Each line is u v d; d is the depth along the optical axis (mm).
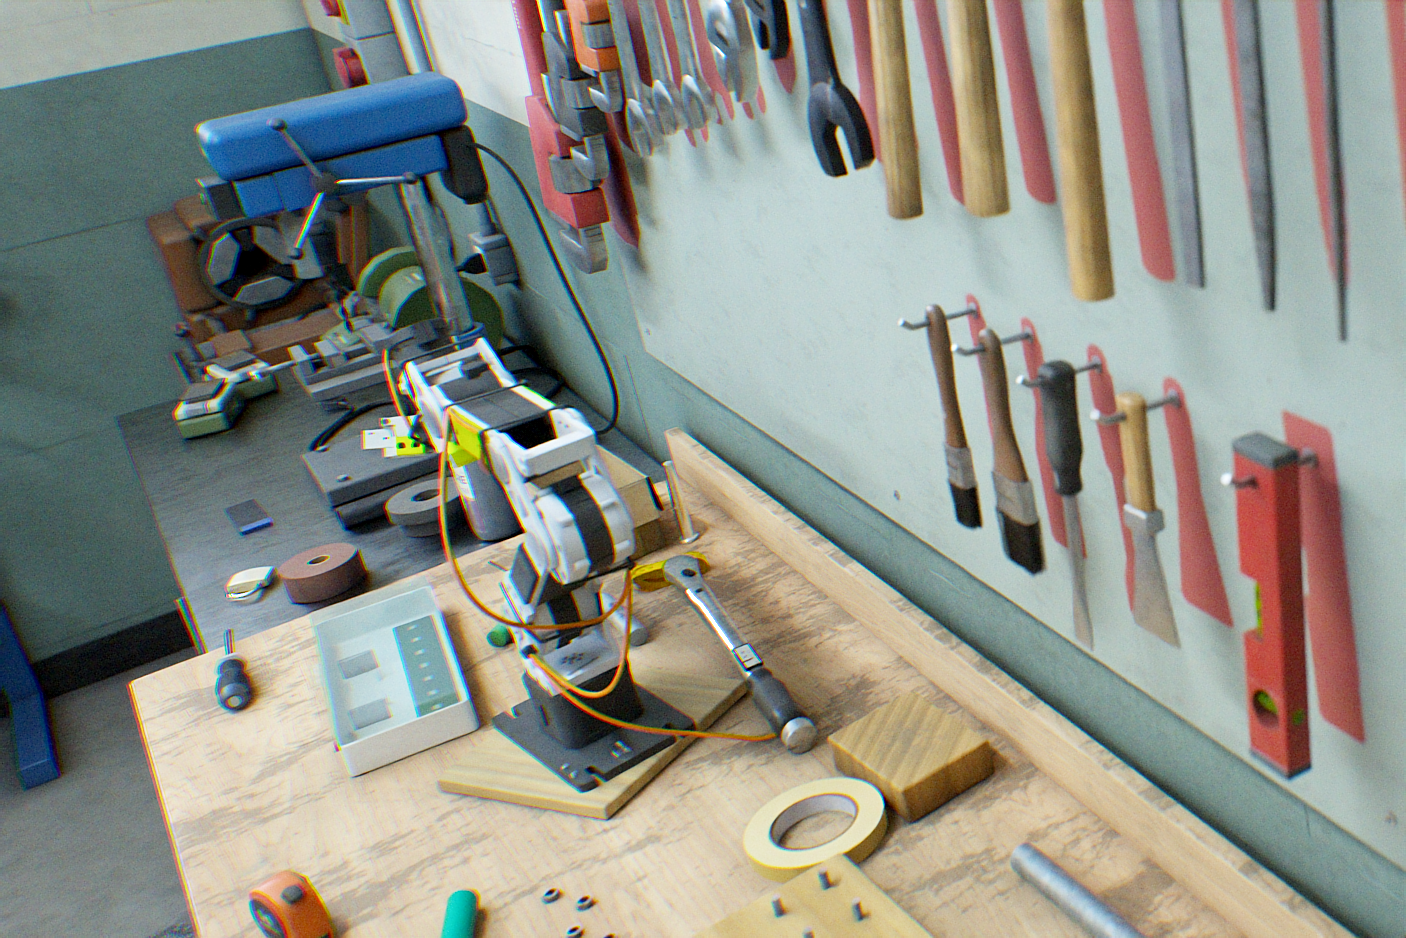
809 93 1525
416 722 1781
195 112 3773
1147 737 1489
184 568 2387
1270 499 1027
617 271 2410
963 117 1177
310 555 2286
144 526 3894
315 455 2647
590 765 1685
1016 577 1511
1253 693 1100
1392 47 874
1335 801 1183
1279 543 1034
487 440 1556
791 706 1725
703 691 1809
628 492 2125
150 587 3929
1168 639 1202
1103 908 1398
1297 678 1072
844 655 1874
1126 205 1143
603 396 2736
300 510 2529
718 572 2095
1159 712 1451
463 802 1697
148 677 2019
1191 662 1291
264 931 1526
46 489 3758
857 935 1407
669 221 2001
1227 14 979
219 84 3790
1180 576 1258
